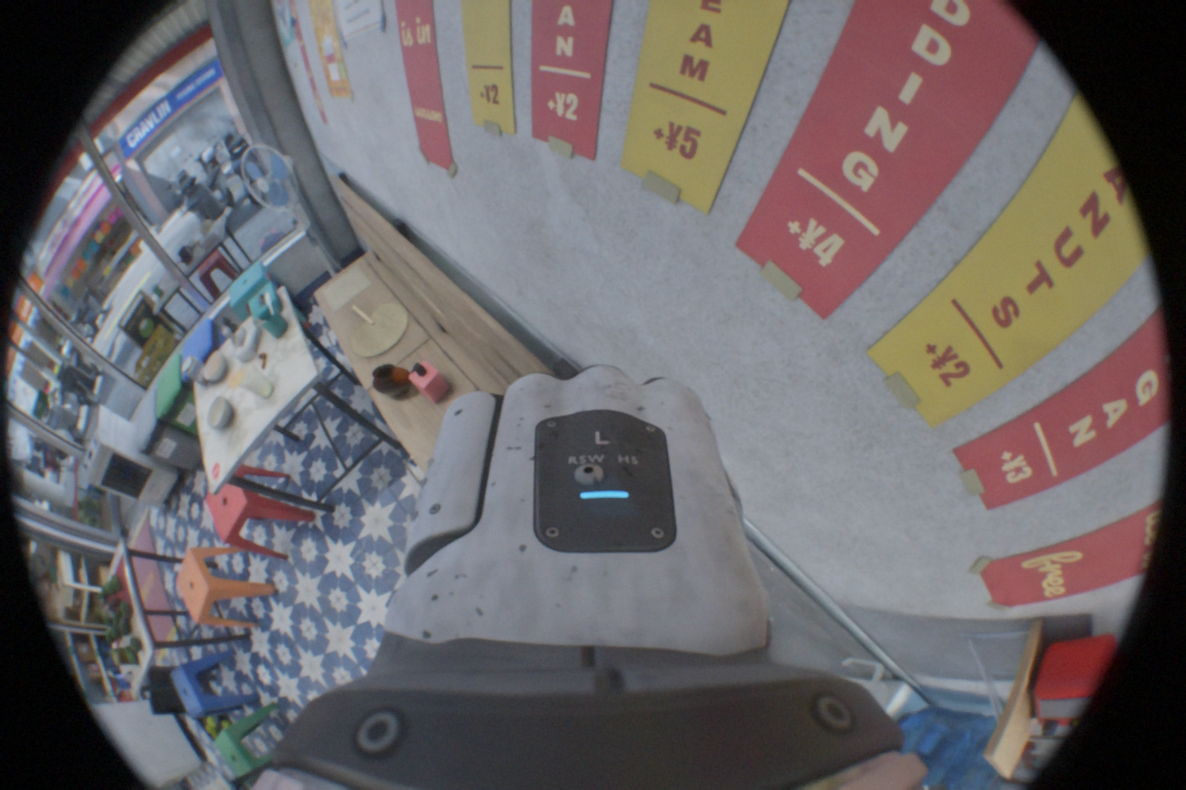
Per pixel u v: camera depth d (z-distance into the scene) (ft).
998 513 0.401
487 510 0.171
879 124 0.274
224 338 3.972
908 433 0.616
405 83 0.998
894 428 0.650
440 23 0.601
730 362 1.023
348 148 2.263
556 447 0.221
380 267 4.340
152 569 2.376
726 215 0.679
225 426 2.155
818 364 0.757
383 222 2.461
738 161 0.552
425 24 0.619
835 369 0.720
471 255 1.943
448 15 0.557
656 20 0.369
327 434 4.166
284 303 2.841
